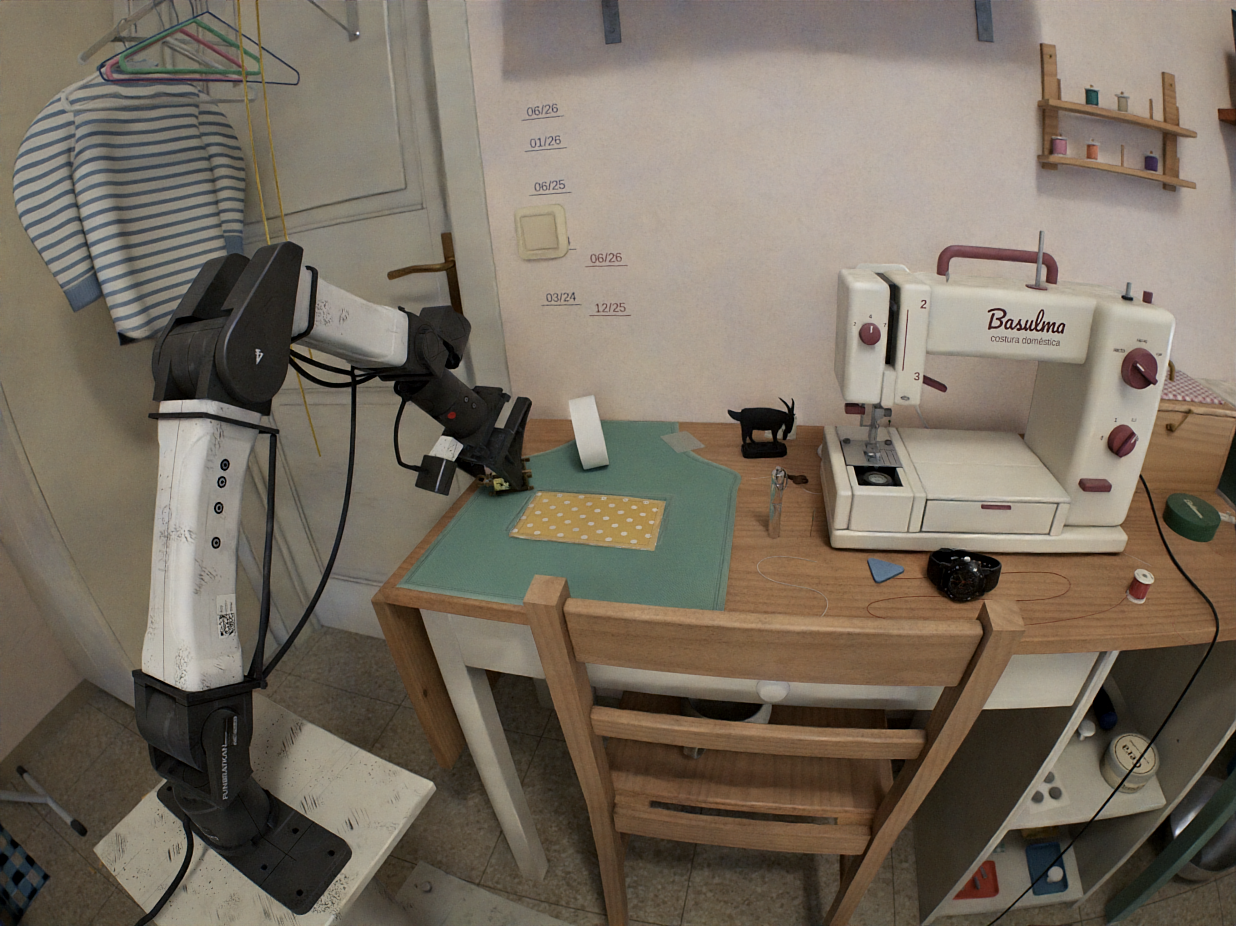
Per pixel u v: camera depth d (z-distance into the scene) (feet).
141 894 0.950
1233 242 1.878
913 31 2.048
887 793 1.903
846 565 1.930
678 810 3.590
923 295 1.666
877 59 2.157
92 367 3.335
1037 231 2.273
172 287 2.815
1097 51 1.780
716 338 2.953
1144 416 1.508
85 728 4.055
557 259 2.974
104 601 3.431
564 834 3.482
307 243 3.687
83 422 3.288
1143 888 1.844
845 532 1.955
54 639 4.109
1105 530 1.712
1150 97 1.769
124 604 3.611
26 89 2.303
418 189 3.379
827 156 2.424
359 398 4.191
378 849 1.184
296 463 4.641
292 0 2.922
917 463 2.012
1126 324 1.415
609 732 1.882
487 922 2.861
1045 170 2.137
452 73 2.608
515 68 2.570
